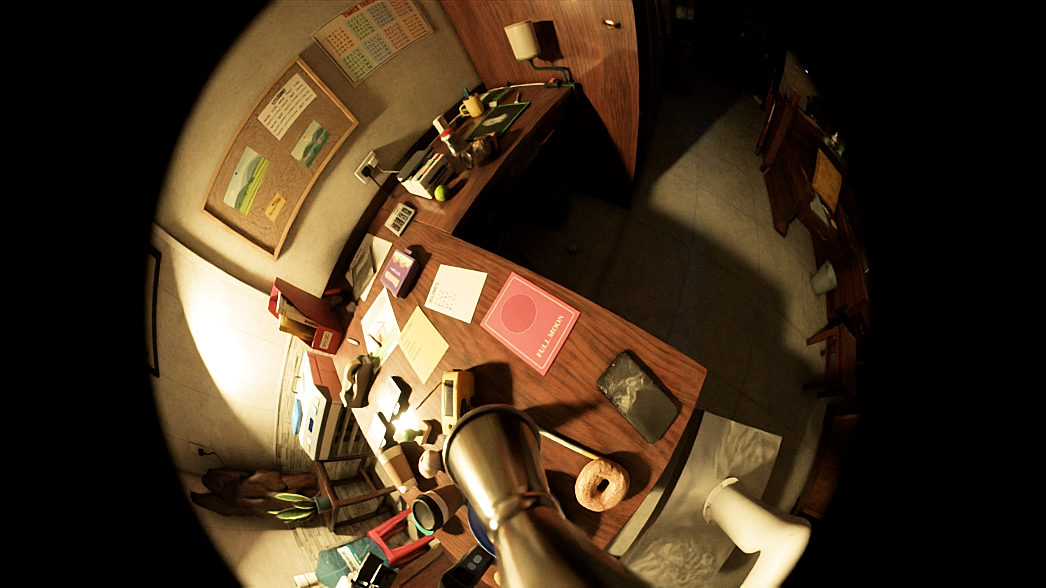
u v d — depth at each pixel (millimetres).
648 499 654
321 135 417
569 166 1164
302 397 556
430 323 461
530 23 362
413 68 540
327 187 552
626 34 298
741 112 854
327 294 598
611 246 1130
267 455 456
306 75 213
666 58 967
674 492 269
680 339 844
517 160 635
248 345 390
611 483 231
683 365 259
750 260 721
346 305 664
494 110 714
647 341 295
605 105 656
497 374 373
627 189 1028
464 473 58
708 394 697
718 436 265
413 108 672
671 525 236
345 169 583
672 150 1140
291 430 630
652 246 1033
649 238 1052
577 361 330
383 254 639
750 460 190
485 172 568
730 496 163
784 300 530
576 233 1237
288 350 591
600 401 297
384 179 755
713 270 840
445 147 745
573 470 276
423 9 334
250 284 371
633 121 641
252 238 331
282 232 446
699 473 257
